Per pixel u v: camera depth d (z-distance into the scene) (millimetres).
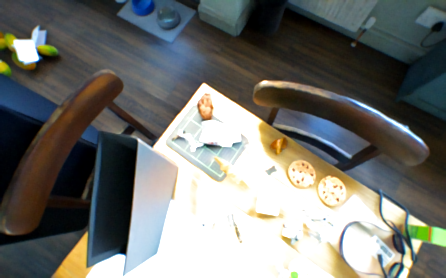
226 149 738
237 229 675
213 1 1564
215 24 1740
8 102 681
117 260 661
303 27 1756
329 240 545
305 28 1753
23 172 589
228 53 1705
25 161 593
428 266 1332
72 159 898
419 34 1466
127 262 458
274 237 672
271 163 728
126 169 543
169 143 745
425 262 1338
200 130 755
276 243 668
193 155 734
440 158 1490
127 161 540
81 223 1274
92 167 1036
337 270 649
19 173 585
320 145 869
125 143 492
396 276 606
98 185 446
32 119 720
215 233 676
